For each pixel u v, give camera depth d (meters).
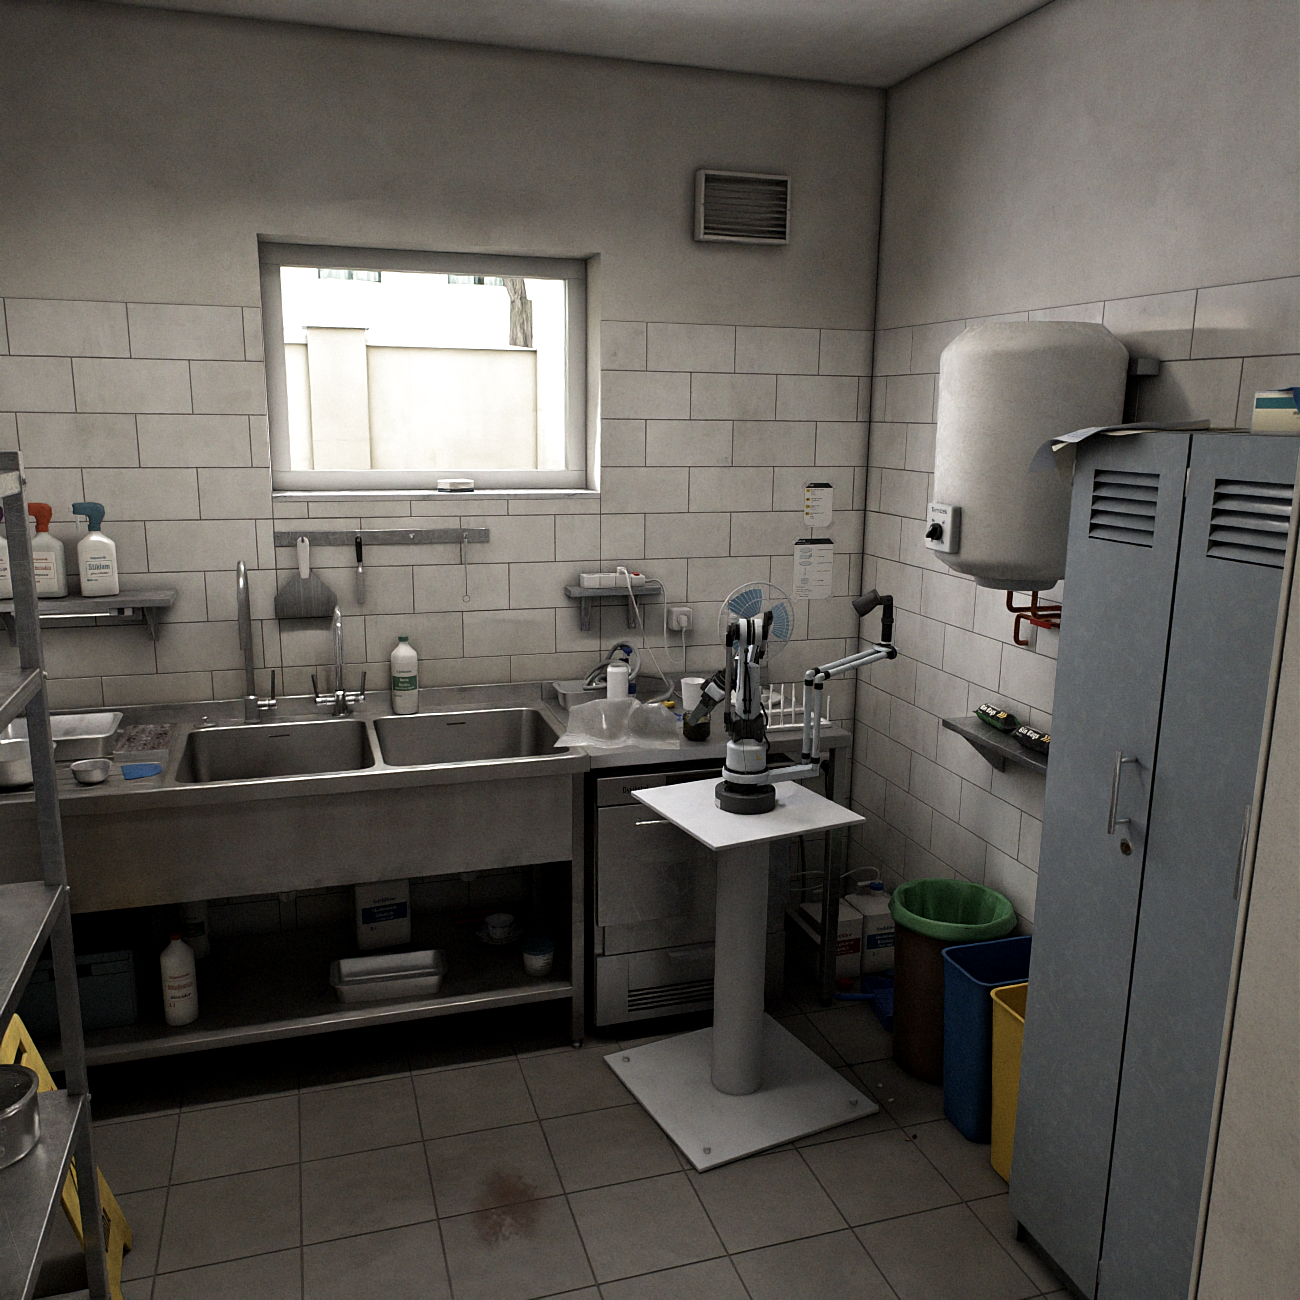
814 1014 3.520
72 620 3.239
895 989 3.225
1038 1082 2.418
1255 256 2.308
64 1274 2.428
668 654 3.742
